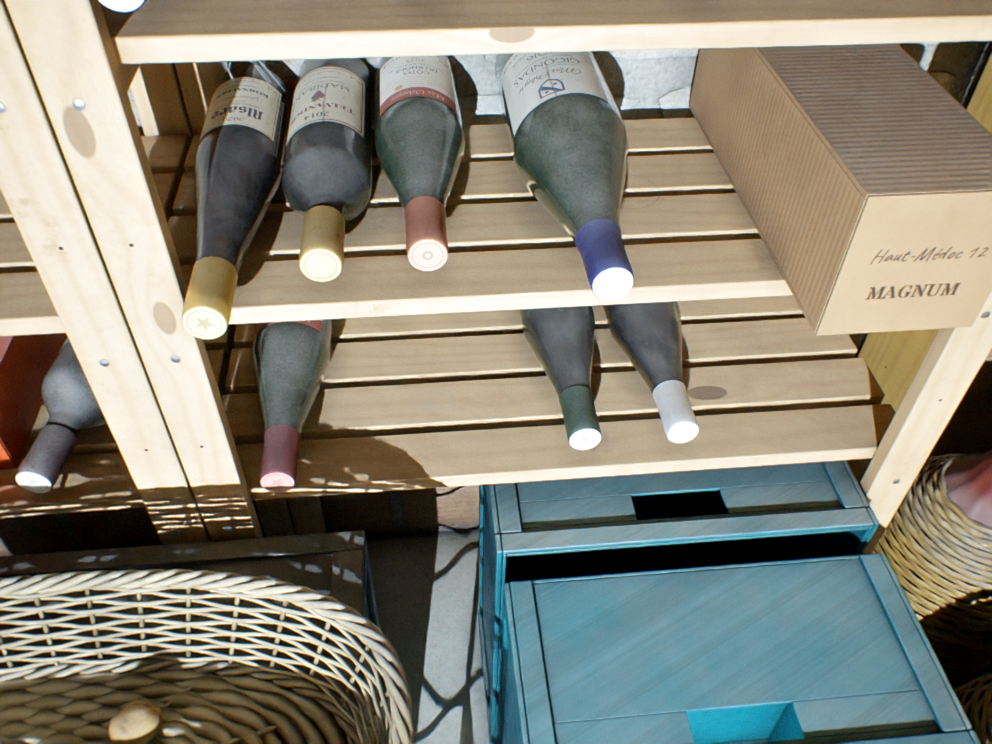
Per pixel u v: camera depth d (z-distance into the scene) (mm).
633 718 733
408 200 673
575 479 892
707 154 831
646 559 1237
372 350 952
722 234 740
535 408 892
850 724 732
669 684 756
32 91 500
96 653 695
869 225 570
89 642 730
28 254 698
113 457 835
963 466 1145
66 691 684
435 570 1374
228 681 693
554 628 793
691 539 836
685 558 1246
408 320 990
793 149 659
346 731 662
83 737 657
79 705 673
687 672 764
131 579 659
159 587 661
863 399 916
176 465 745
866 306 623
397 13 534
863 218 566
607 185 654
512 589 815
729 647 782
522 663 761
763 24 535
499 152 827
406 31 517
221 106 739
